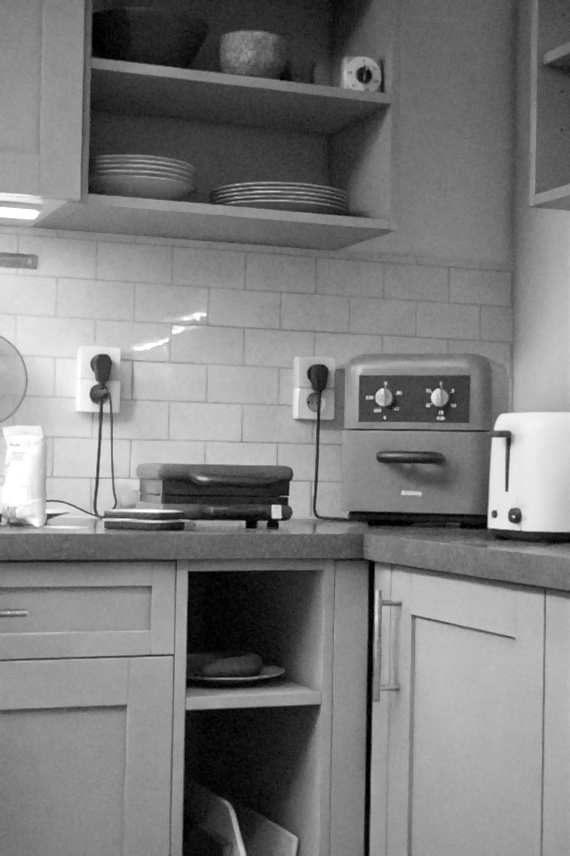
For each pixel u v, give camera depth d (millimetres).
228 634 2751
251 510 2439
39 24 2472
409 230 3077
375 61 2758
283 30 2961
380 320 3039
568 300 2958
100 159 2596
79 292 2810
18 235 2769
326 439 2990
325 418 2964
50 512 2492
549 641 1866
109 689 2212
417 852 2204
